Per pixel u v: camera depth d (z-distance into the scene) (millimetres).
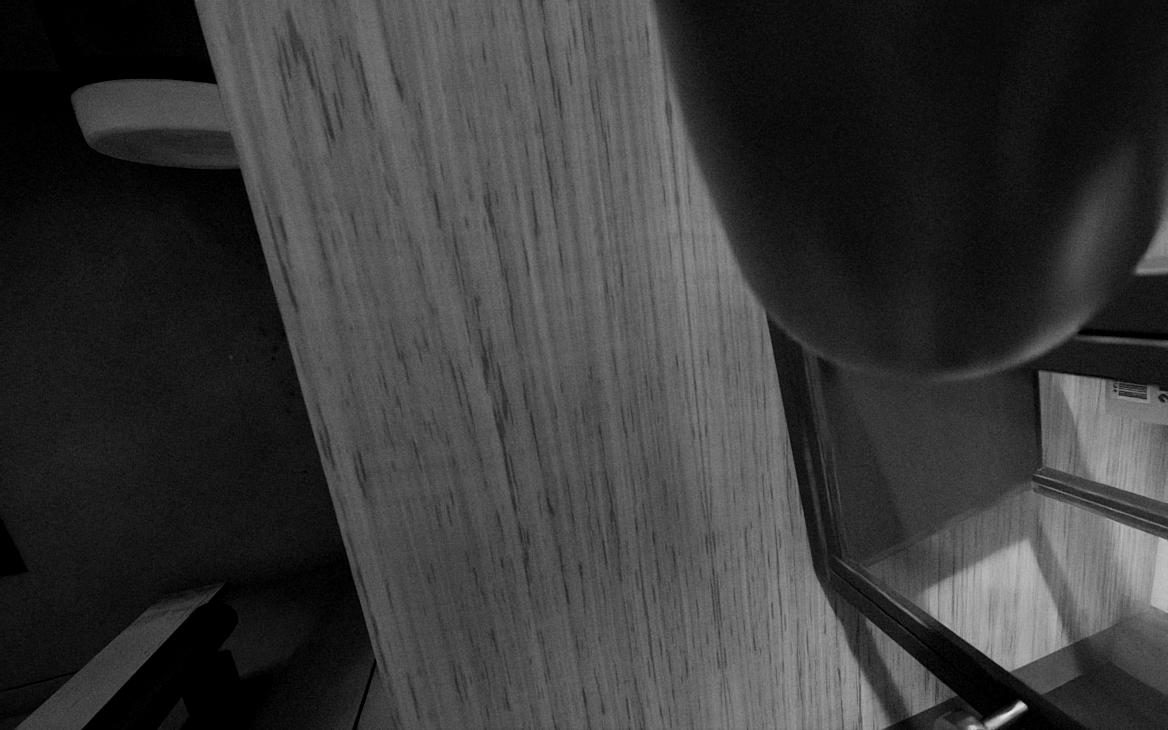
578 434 180
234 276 763
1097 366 90
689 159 176
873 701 257
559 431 178
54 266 695
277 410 812
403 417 160
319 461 844
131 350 738
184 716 569
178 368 760
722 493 205
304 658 647
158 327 743
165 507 784
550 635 190
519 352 168
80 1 515
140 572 788
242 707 563
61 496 740
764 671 229
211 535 811
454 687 181
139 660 649
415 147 148
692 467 198
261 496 825
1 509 720
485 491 173
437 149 150
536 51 154
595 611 195
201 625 538
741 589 216
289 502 840
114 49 530
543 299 168
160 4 535
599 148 166
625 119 167
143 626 723
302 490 843
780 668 232
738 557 213
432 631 175
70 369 719
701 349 190
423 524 168
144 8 532
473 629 180
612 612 197
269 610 761
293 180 140
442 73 147
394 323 154
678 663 212
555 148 161
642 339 182
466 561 175
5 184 665
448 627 177
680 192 177
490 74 151
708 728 224
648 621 204
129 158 639
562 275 169
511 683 188
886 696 259
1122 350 85
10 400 703
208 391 777
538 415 174
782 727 239
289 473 833
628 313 179
